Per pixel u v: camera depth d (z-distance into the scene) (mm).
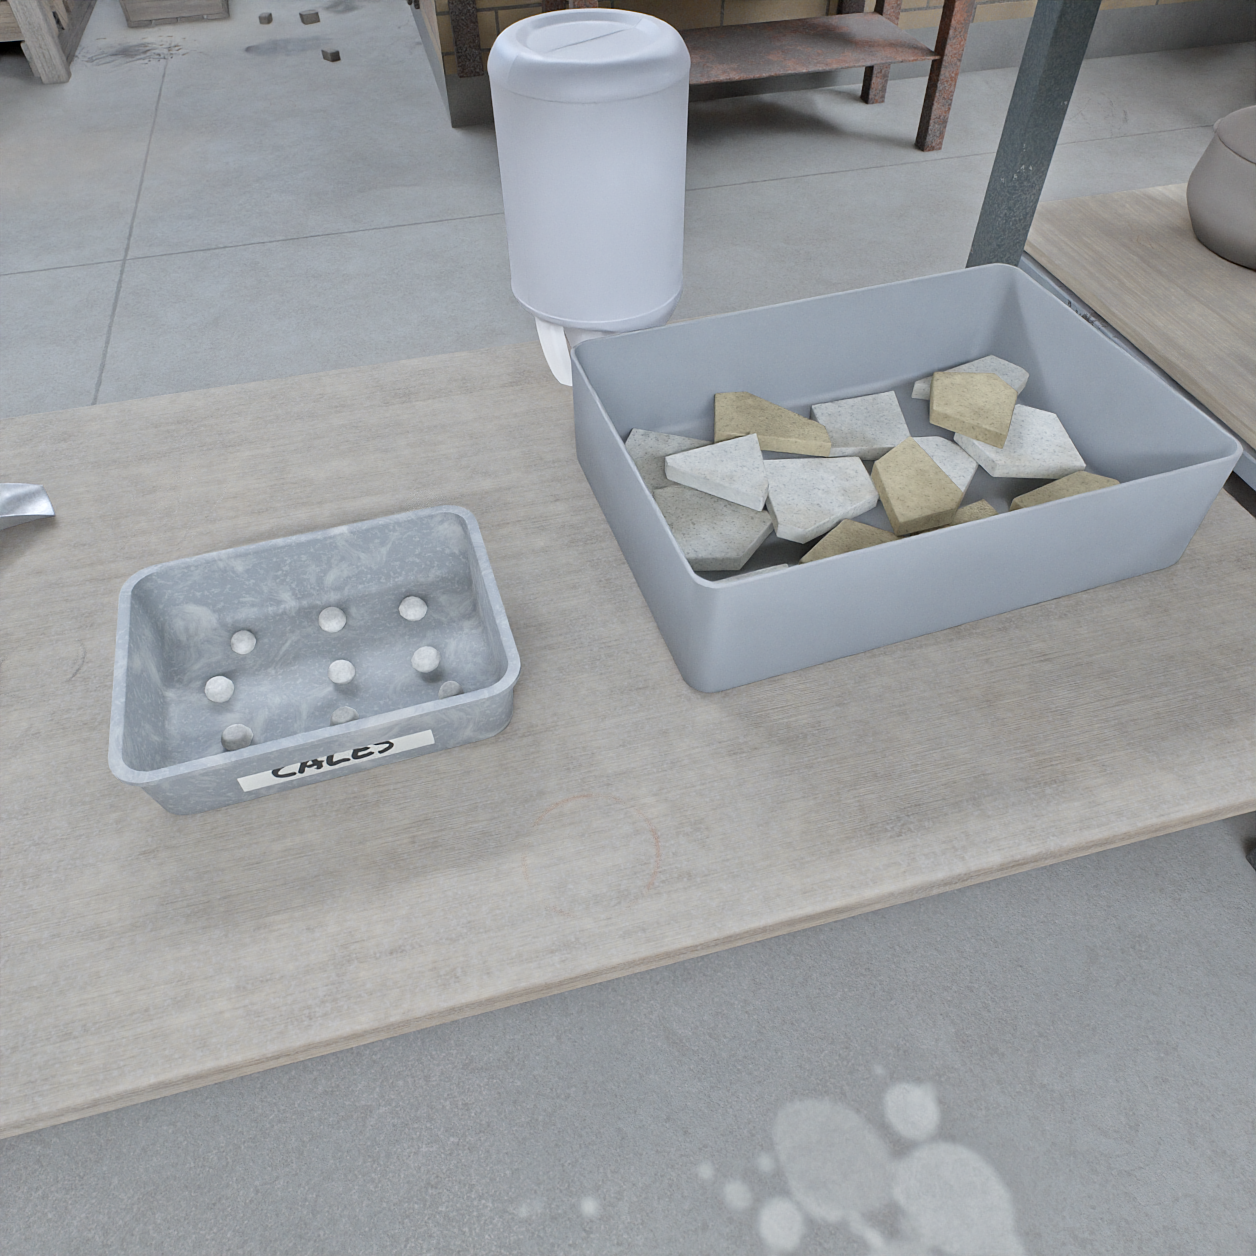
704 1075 693
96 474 828
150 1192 646
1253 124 1073
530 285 779
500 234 1603
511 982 522
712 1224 630
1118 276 1117
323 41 2303
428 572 730
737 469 742
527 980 523
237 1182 649
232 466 833
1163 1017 718
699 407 848
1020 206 955
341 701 650
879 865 567
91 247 1585
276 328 1405
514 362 941
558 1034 714
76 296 1475
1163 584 724
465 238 1594
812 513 728
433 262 1538
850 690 657
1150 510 665
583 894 557
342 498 802
